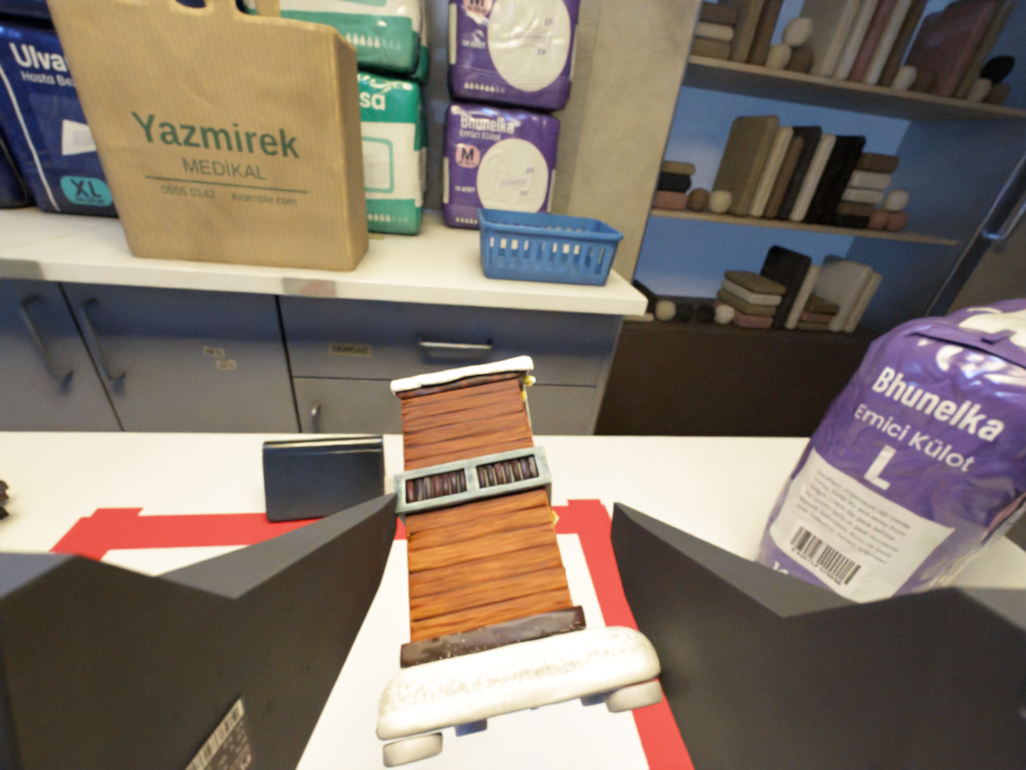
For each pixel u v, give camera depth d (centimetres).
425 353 80.0
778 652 5.4
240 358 76.2
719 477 54.2
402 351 79.3
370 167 84.2
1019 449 24.7
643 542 8.9
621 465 54.2
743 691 6.0
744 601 6.0
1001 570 45.7
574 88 115.3
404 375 81.8
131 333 71.6
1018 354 25.3
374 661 31.5
